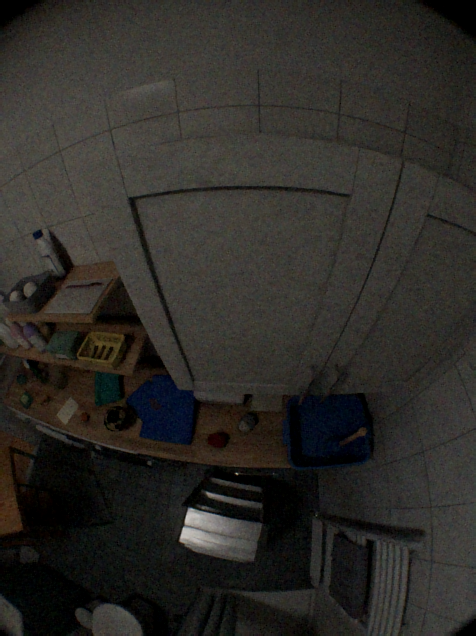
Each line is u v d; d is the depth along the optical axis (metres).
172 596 0.788
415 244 0.240
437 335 0.382
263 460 0.835
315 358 0.467
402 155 0.362
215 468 1.470
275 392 0.616
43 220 0.580
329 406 0.918
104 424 0.950
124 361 0.805
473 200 0.151
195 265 0.317
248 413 0.946
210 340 0.457
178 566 0.986
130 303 0.906
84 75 0.237
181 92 0.322
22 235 0.618
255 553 0.639
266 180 0.209
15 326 0.762
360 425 0.790
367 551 0.462
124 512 1.263
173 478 1.491
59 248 0.683
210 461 0.843
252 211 0.247
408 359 0.463
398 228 0.222
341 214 0.234
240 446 0.884
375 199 0.202
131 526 1.187
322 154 0.176
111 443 0.886
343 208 0.227
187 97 0.333
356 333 0.392
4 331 0.779
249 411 0.993
